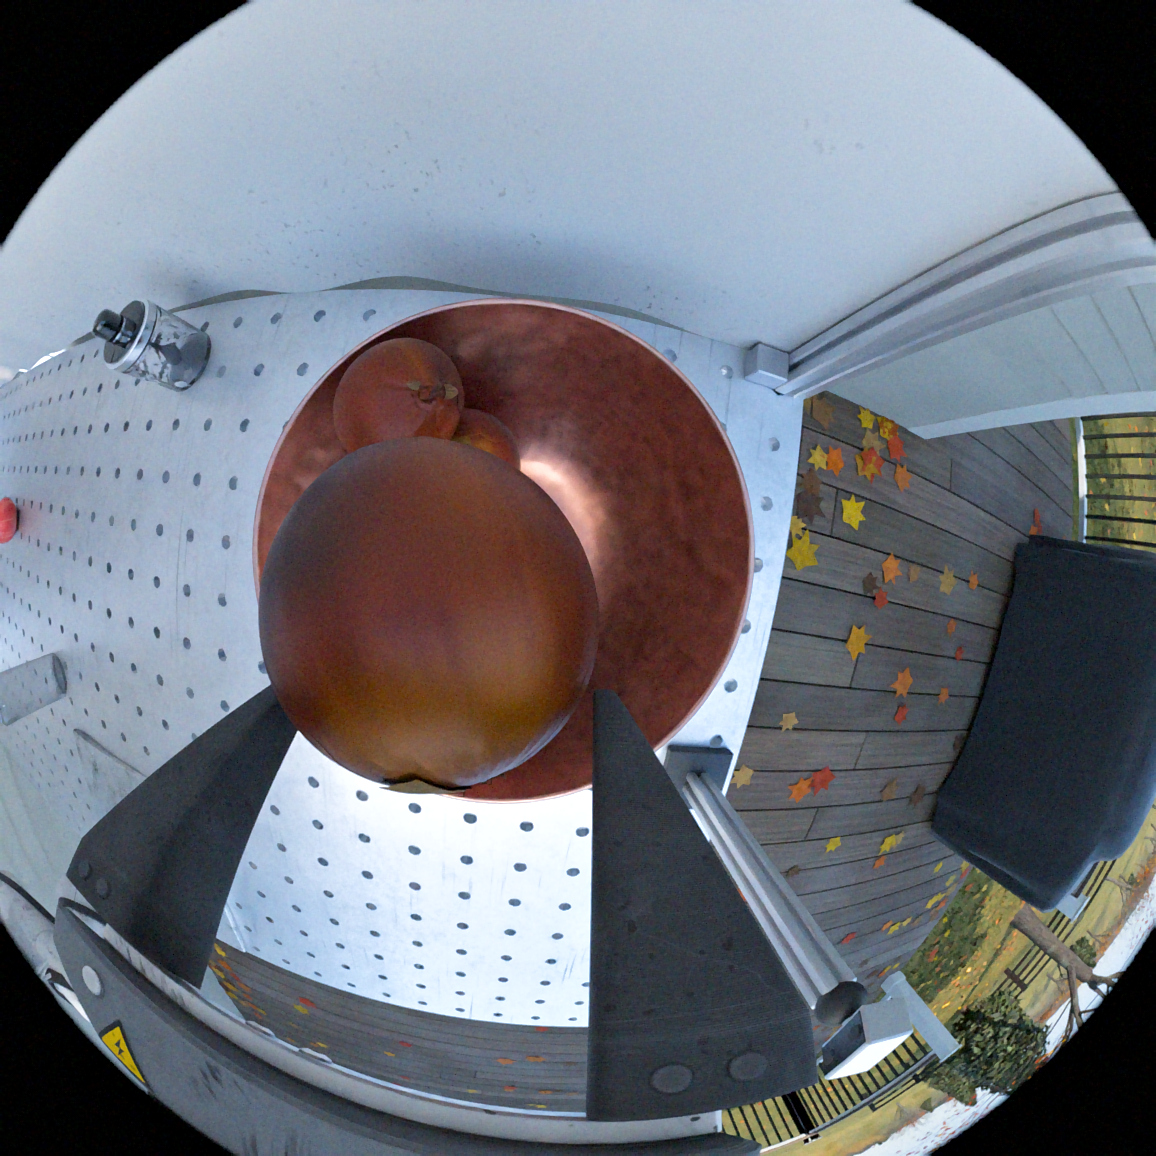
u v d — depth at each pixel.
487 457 0.085
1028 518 1.332
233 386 0.316
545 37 0.074
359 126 0.127
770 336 0.320
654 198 0.194
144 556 0.321
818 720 1.291
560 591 0.078
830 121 0.091
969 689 1.369
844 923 1.459
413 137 0.144
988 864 0.986
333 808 0.367
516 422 0.327
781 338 0.318
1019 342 0.503
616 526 0.348
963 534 1.287
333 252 0.261
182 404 0.310
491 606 0.068
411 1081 1.422
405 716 0.064
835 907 1.430
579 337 0.256
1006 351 0.559
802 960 0.159
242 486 0.329
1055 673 0.978
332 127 0.121
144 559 0.321
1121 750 0.530
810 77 0.069
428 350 0.213
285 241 0.223
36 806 0.431
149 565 0.323
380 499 0.067
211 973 1.204
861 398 1.149
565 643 0.079
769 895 0.213
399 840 0.376
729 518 0.274
